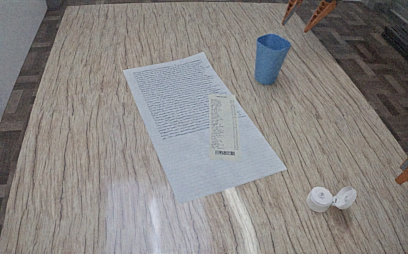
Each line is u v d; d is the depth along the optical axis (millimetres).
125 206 488
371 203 518
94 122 613
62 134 584
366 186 543
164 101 670
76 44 810
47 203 478
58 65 740
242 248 451
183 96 685
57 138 576
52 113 622
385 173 567
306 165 571
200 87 711
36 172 518
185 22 929
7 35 642
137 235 455
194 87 710
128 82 708
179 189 517
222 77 745
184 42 846
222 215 489
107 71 733
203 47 834
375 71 821
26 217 457
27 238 432
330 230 478
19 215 457
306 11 1059
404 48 883
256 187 531
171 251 441
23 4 739
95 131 596
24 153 544
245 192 522
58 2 952
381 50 911
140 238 452
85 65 745
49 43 810
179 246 448
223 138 605
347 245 460
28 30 780
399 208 512
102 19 916
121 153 563
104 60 765
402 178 443
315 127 645
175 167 549
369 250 454
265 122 646
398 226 486
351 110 693
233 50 834
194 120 635
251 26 940
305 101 703
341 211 504
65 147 563
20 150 550
